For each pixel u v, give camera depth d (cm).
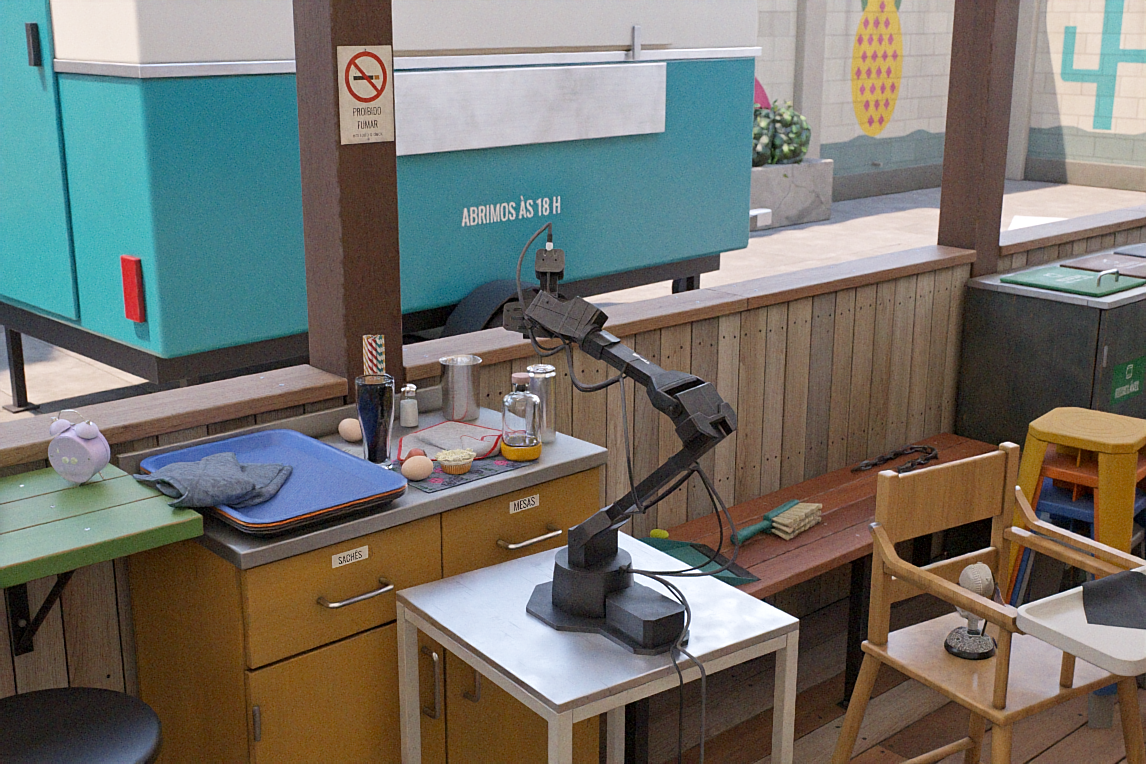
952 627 262.6
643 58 596.8
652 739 331.6
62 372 664.2
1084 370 393.2
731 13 634.5
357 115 261.7
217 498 217.6
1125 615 224.0
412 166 519.2
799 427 378.0
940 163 1361.8
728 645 206.5
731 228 664.5
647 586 214.0
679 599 210.1
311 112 264.8
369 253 270.1
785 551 329.6
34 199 503.7
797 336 369.4
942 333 417.6
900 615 399.9
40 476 229.4
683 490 350.3
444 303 543.9
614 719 257.7
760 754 325.1
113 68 445.4
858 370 391.6
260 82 466.3
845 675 347.9
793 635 214.9
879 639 254.4
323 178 265.7
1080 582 421.2
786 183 1104.9
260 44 463.6
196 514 212.4
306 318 497.8
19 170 508.3
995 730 231.5
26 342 724.2
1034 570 365.7
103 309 484.7
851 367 389.4
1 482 226.5
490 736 256.2
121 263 463.2
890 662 250.6
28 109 493.4
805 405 377.9
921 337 410.2
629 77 589.9
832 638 386.2
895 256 407.7
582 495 260.1
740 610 218.2
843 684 359.0
